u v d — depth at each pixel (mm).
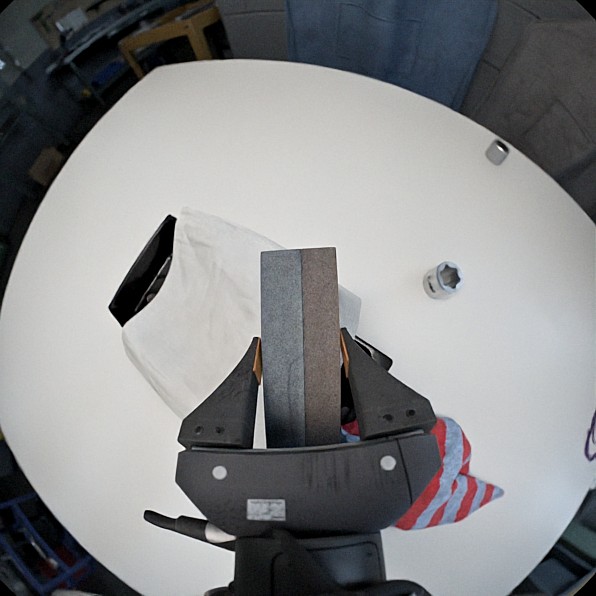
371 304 263
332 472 70
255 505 62
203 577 193
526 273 249
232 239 245
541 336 229
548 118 240
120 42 410
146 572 191
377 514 54
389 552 191
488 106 347
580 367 204
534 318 236
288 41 432
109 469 244
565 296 233
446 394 234
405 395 100
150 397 263
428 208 280
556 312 231
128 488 236
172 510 227
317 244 282
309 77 356
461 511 177
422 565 174
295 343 141
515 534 152
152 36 400
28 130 1135
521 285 247
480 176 284
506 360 231
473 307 250
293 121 328
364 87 339
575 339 216
